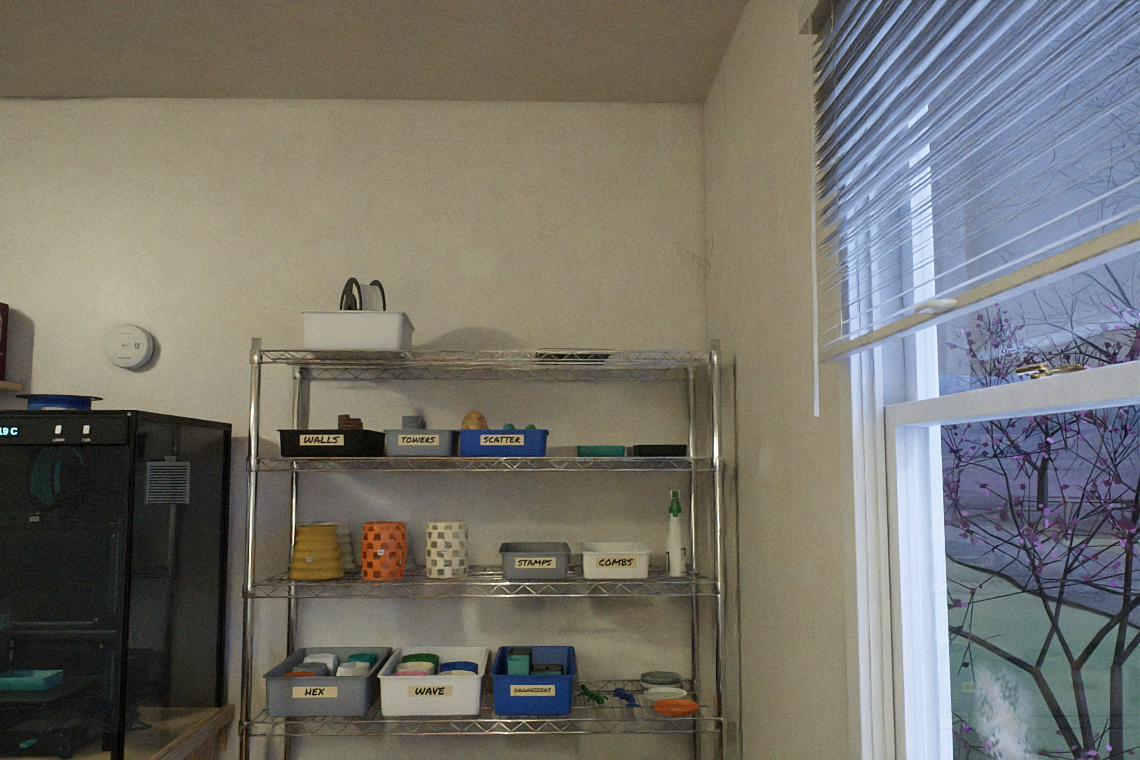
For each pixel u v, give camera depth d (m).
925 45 1.037
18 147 2.733
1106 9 0.715
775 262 1.936
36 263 2.703
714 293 2.630
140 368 2.683
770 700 1.976
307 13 2.250
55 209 2.719
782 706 1.876
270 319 2.706
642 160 2.779
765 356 2.023
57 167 2.731
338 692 2.232
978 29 0.922
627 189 2.769
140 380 2.680
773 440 1.952
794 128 1.790
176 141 2.747
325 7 2.221
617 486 2.687
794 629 1.787
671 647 2.649
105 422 1.970
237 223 2.729
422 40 2.393
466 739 2.611
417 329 2.714
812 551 1.667
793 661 1.794
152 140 2.746
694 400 2.683
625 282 2.743
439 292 2.726
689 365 2.573
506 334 2.720
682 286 2.746
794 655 1.787
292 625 2.595
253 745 2.594
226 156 2.747
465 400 2.699
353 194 2.746
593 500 2.682
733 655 2.362
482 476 2.680
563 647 2.602
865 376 1.408
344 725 2.606
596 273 2.743
